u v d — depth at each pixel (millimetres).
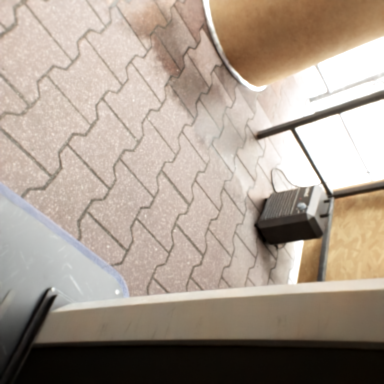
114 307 544
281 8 1598
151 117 1343
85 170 1088
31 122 995
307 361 355
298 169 2210
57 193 1009
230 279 1507
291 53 1712
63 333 572
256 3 1634
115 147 1190
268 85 2121
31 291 628
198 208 1442
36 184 971
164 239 1273
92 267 720
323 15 1563
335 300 375
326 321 368
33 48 1046
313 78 2691
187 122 1496
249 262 1633
